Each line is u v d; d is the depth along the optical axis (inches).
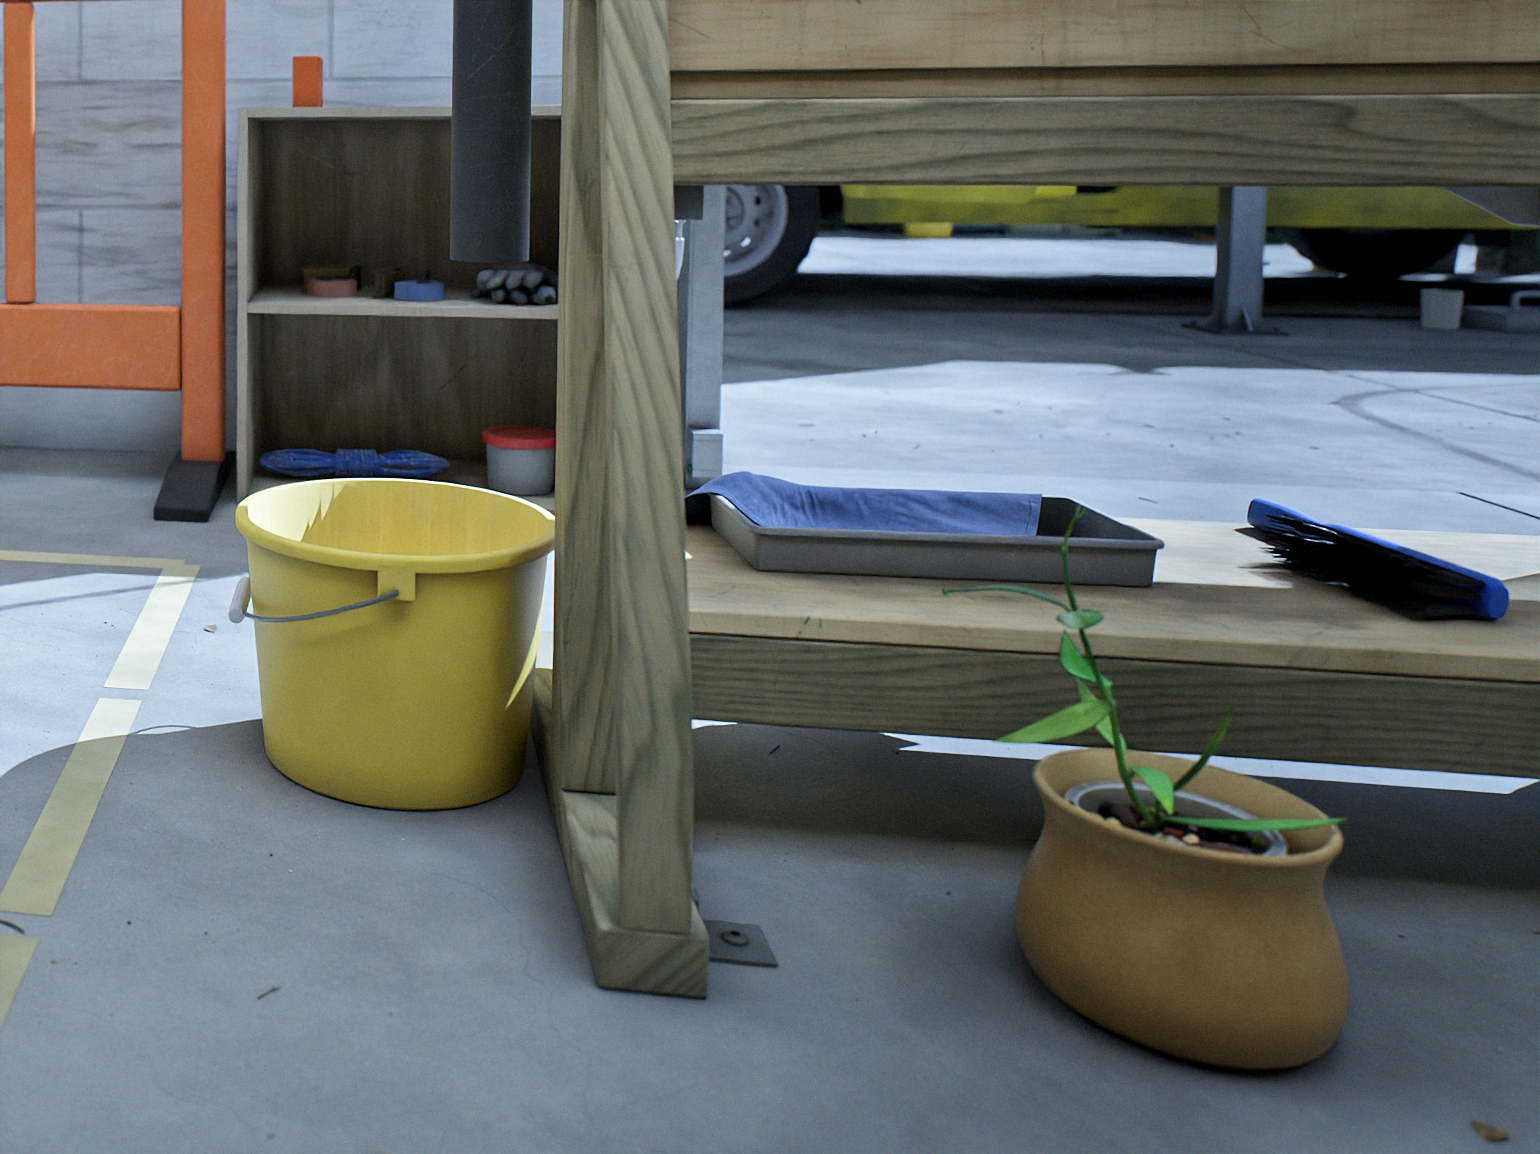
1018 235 351.42
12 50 93.40
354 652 47.53
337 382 100.33
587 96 43.88
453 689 47.28
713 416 92.22
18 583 73.07
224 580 73.46
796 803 48.45
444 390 98.97
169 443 103.28
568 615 44.97
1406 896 42.43
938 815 47.57
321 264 100.02
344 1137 32.20
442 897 42.45
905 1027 36.17
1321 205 179.59
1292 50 42.46
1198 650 41.65
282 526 55.70
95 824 47.07
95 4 102.24
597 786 45.14
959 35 44.13
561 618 45.49
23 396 105.13
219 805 48.40
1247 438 108.40
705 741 53.49
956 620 43.10
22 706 57.01
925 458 101.64
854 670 43.47
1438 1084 33.96
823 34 44.86
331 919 41.26
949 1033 35.92
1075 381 134.58
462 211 49.45
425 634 46.89
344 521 57.02
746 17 45.26
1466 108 39.52
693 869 44.05
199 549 79.12
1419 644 40.99
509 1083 34.04
